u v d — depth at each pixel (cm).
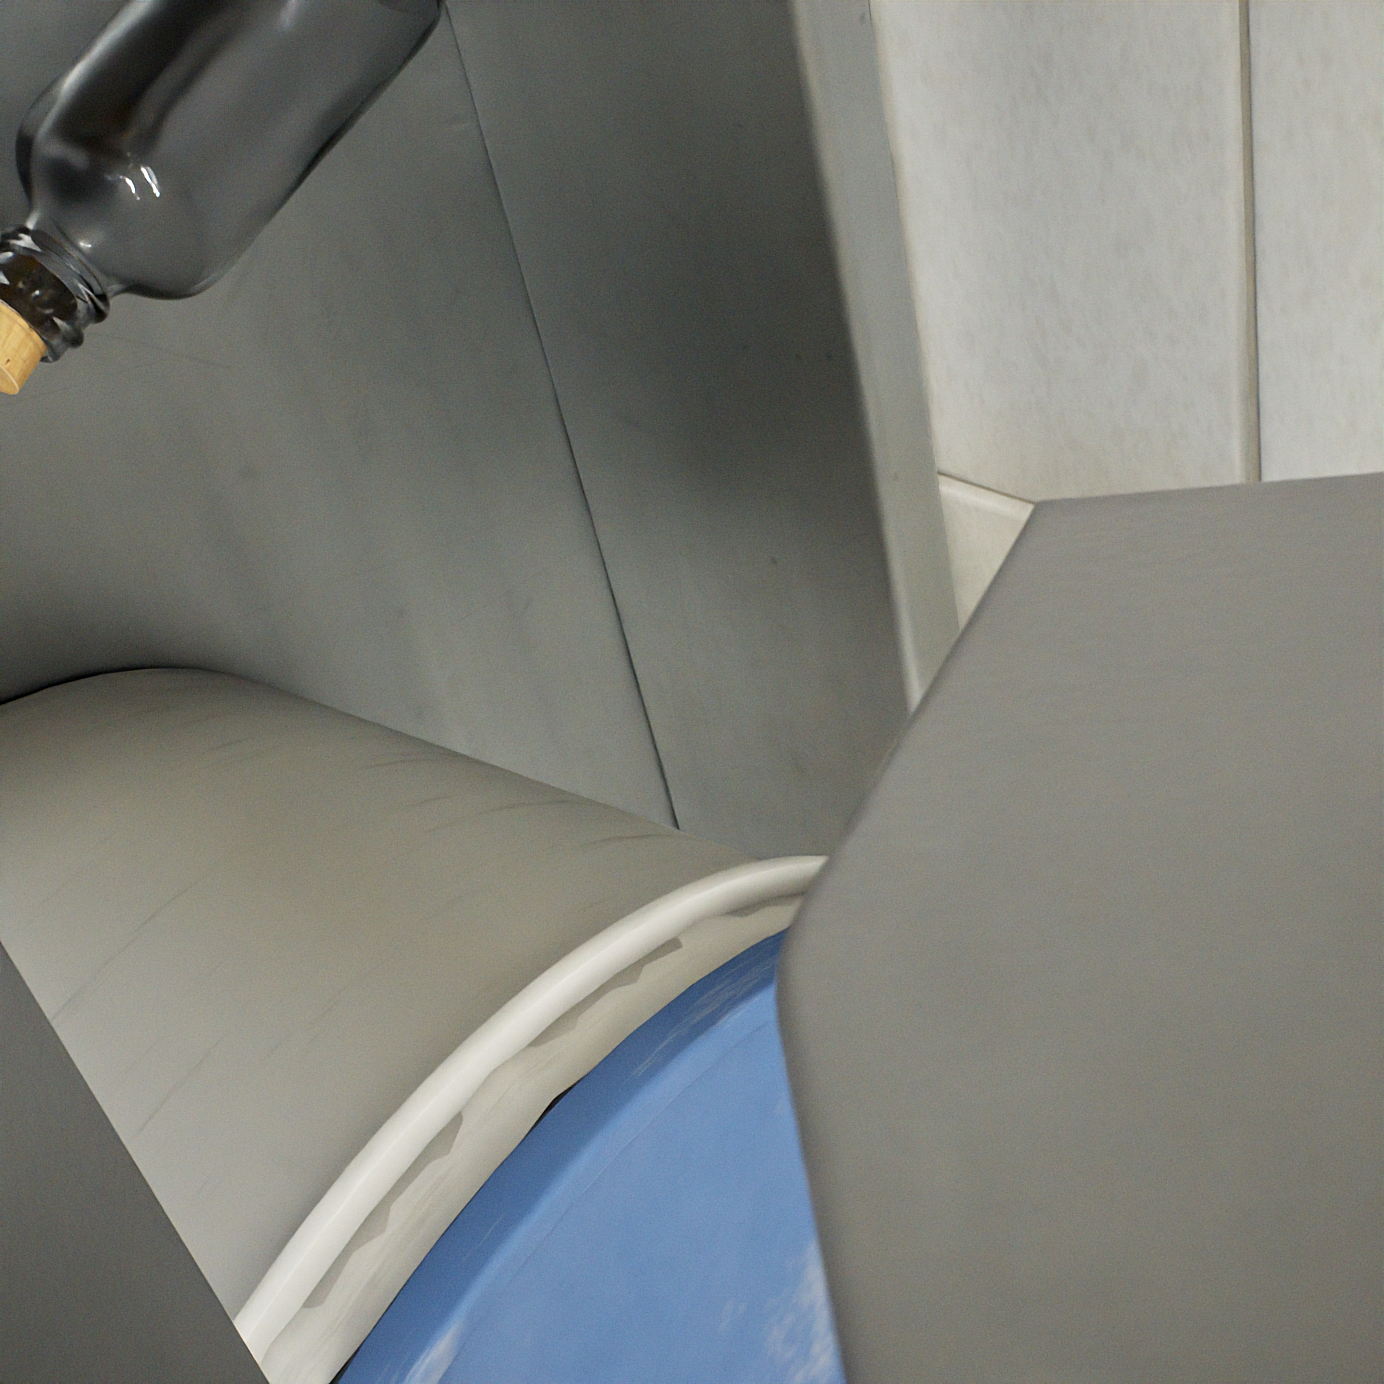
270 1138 29.9
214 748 38.2
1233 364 39.4
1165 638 5.1
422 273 45.0
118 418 40.1
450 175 44.8
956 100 39.5
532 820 36.3
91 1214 7.7
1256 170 36.4
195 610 43.0
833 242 40.6
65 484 39.6
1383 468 38.8
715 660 52.2
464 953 32.0
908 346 43.2
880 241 41.3
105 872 34.9
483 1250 27.2
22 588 39.6
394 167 43.5
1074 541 5.8
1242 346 39.2
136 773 37.3
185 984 32.4
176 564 42.3
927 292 43.1
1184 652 5.0
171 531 41.9
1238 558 5.5
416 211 44.4
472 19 42.8
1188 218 38.0
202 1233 29.2
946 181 40.9
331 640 46.3
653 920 31.8
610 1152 28.3
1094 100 37.6
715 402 45.8
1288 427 39.6
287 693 43.3
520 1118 28.9
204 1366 8.3
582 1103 28.5
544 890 33.5
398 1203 28.5
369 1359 26.7
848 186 39.9
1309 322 37.8
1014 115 38.9
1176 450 41.7
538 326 48.1
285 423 43.4
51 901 34.6
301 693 46.1
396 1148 28.6
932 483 45.6
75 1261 7.5
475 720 50.9
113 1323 7.6
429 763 38.9
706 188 41.7
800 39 37.8
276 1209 29.0
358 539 46.0
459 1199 28.2
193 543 42.5
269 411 42.9
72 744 38.4
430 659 49.0
